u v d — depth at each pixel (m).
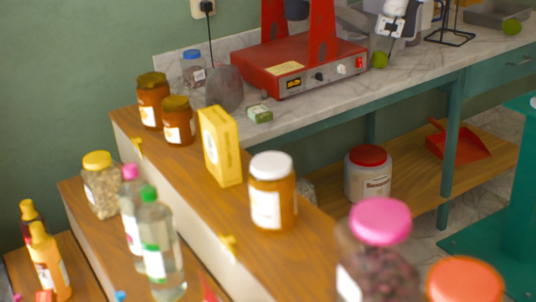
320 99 1.745
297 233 1.115
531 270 2.139
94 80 1.841
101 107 1.892
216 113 1.257
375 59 1.894
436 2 2.367
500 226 2.379
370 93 1.764
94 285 1.539
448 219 2.464
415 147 2.676
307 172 2.568
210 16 1.977
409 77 1.845
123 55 1.860
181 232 1.408
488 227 2.378
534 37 2.129
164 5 1.867
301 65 1.752
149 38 1.886
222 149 1.225
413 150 2.653
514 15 2.181
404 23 2.033
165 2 1.865
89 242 1.424
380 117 2.689
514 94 3.246
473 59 1.978
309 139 2.489
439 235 2.374
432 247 2.311
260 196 1.070
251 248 1.085
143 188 1.109
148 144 1.483
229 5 2.000
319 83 1.786
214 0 1.960
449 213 2.500
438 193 2.337
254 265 1.042
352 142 2.652
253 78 1.811
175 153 1.431
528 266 2.159
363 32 1.908
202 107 1.754
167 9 1.879
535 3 2.997
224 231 1.137
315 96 1.767
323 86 1.830
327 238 1.095
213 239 1.195
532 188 2.018
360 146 2.332
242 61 1.840
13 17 1.631
